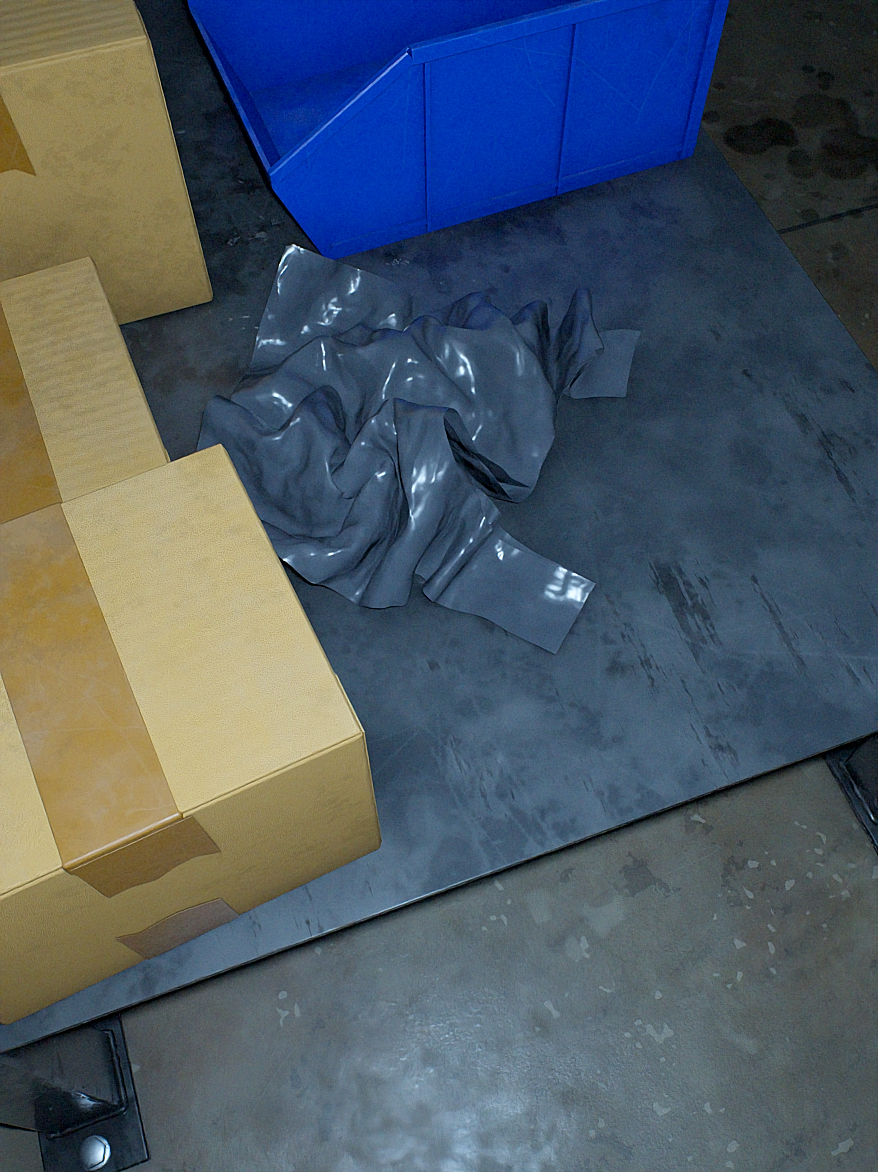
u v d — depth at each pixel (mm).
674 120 810
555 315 769
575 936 810
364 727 621
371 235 785
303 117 863
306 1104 756
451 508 633
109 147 648
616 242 803
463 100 724
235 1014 784
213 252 798
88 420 600
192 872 488
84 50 597
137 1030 779
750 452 713
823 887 827
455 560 639
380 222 782
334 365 712
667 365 748
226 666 463
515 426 690
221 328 764
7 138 621
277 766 442
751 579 667
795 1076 764
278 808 473
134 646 467
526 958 802
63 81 606
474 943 807
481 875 581
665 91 784
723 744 616
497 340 696
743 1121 751
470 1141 745
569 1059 769
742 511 691
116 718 451
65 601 477
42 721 451
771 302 775
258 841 494
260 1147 743
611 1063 768
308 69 881
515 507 692
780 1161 739
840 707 627
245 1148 743
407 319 755
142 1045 774
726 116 1244
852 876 831
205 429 670
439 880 580
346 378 707
